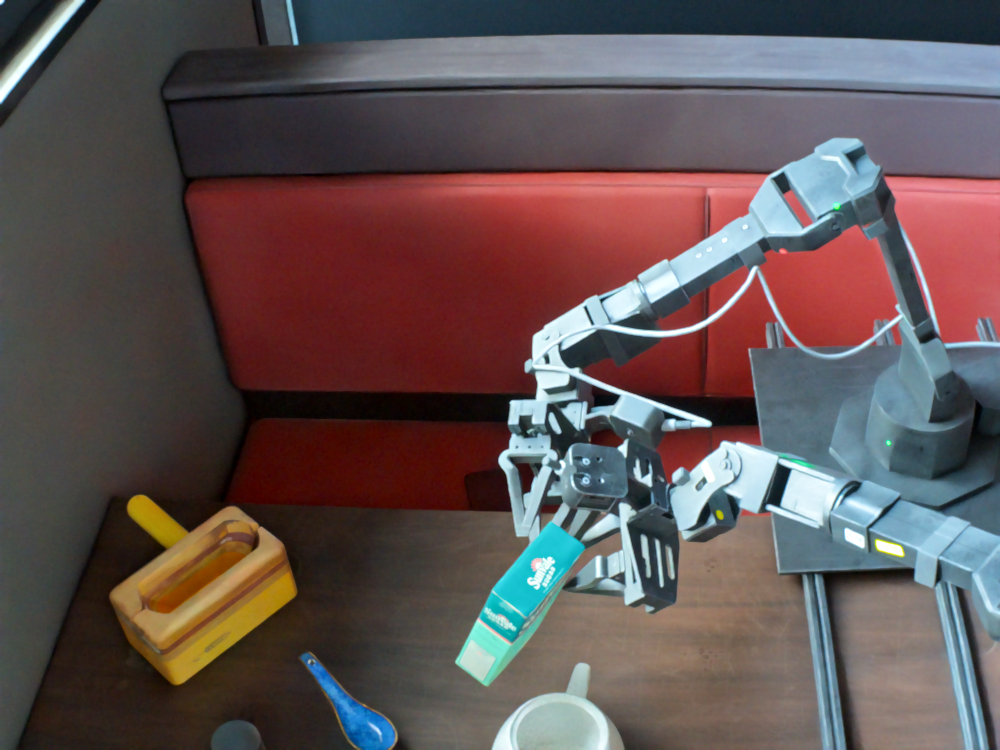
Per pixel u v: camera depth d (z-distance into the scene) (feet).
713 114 5.487
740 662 4.408
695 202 5.681
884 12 11.478
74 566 4.889
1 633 4.262
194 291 6.238
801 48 5.491
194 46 6.098
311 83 5.581
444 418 6.928
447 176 5.834
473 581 4.789
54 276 4.714
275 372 6.583
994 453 4.891
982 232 5.574
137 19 5.380
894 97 5.320
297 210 5.918
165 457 5.879
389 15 12.092
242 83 5.620
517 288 6.063
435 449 6.663
